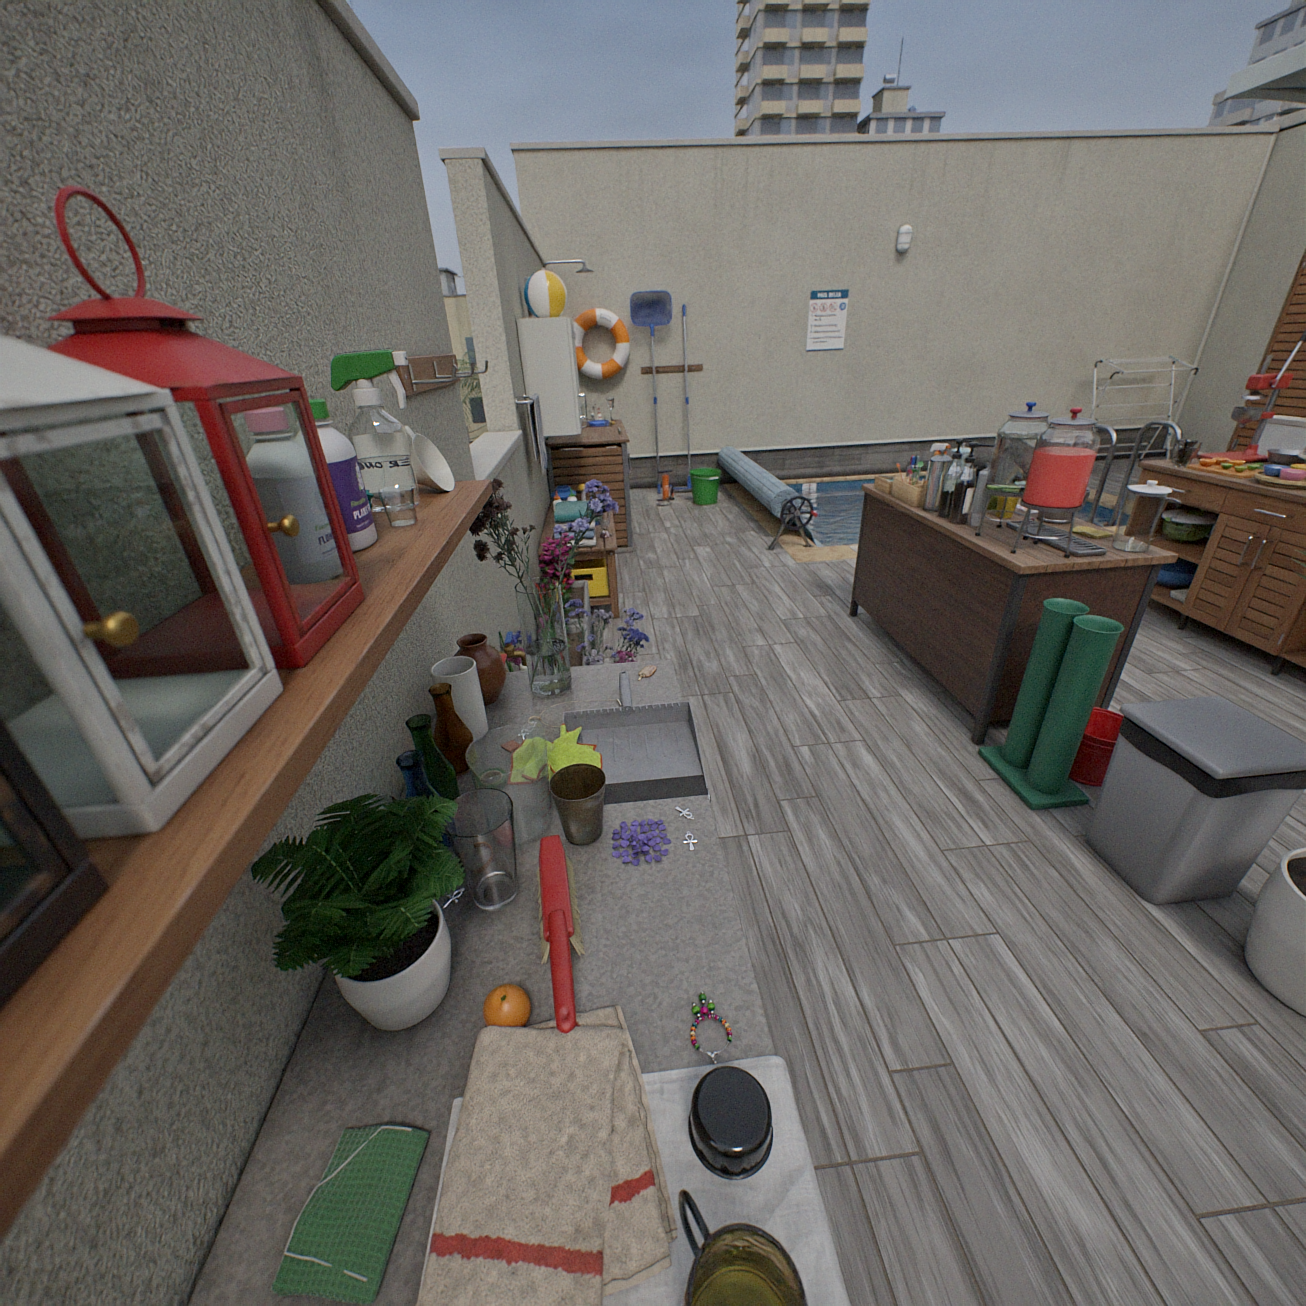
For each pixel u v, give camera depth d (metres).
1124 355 6.543
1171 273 6.209
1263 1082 1.284
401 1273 0.485
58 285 0.438
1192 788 1.509
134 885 0.249
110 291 0.486
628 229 5.580
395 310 1.206
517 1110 0.556
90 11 0.488
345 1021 0.671
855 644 3.168
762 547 4.684
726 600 3.764
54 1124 0.182
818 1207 0.512
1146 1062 1.328
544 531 3.695
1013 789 2.113
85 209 0.467
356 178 1.049
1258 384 2.982
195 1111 0.506
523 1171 0.515
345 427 0.920
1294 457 2.919
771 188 5.542
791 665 2.990
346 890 0.616
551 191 5.393
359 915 0.554
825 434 6.621
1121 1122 1.230
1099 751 2.045
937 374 6.444
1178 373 6.690
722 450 6.490
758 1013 0.660
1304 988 1.368
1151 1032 1.383
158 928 0.230
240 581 0.352
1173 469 3.067
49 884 0.222
